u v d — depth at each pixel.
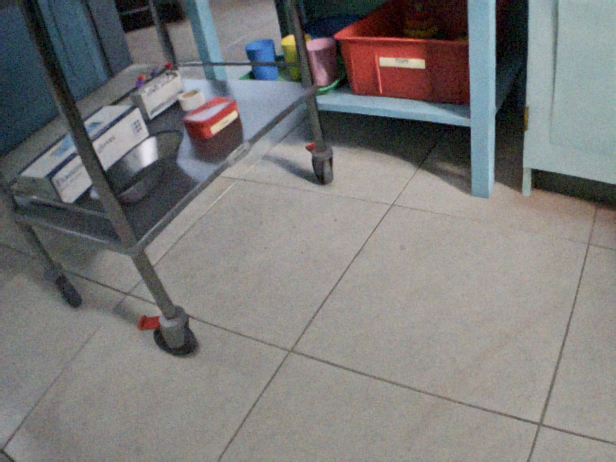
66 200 0.742
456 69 0.950
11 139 1.552
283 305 0.907
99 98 1.781
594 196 1.054
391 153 1.234
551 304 0.868
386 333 0.848
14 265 1.063
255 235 1.051
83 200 0.761
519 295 0.887
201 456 0.704
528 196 1.080
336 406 0.756
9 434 0.726
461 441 0.704
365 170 1.189
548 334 0.824
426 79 0.993
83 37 1.695
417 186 1.129
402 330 0.850
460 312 0.869
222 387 0.790
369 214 1.071
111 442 0.720
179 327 0.770
